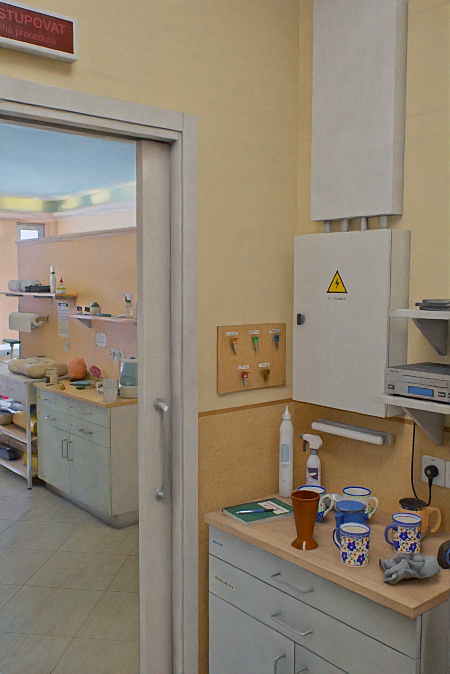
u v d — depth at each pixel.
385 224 2.064
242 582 2.035
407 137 2.028
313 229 2.348
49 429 4.859
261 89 2.256
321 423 2.288
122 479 4.272
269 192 2.312
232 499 2.297
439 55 1.929
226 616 2.107
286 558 1.848
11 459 5.456
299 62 2.358
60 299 5.225
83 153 6.688
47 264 5.666
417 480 2.065
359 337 2.071
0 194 9.885
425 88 1.971
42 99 1.748
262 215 2.298
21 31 1.666
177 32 2.021
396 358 2.031
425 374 1.745
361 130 2.085
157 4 1.969
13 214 10.246
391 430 2.131
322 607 1.778
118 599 3.334
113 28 1.881
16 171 7.801
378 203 2.049
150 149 2.045
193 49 2.064
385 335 1.994
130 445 4.294
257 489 2.372
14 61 1.705
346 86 2.122
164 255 2.105
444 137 1.931
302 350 2.266
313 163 2.249
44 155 6.800
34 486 5.162
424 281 2.008
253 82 2.231
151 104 1.979
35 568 3.691
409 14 2.000
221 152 2.163
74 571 3.654
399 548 1.826
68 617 3.154
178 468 2.141
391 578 1.631
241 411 2.296
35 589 3.440
